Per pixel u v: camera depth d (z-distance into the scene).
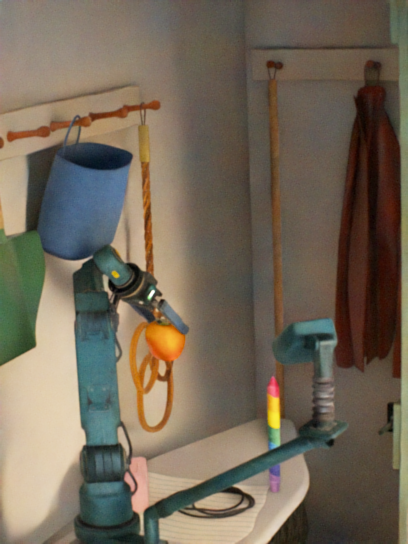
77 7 2.511
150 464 2.679
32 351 2.417
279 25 3.364
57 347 2.510
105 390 2.104
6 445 2.339
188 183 3.091
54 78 2.442
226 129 3.310
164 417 2.843
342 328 3.370
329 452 3.573
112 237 2.450
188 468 2.648
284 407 3.504
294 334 1.867
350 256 3.300
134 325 2.841
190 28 3.058
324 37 3.324
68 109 2.451
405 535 2.491
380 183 3.207
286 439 2.797
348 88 3.329
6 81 2.277
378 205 3.218
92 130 2.551
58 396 2.522
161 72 2.911
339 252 3.286
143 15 2.804
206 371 3.256
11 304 2.219
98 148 2.467
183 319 3.100
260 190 3.487
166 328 2.453
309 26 3.333
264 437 2.816
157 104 2.645
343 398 3.523
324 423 1.866
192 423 3.184
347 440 3.544
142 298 2.359
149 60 2.847
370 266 3.254
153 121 2.884
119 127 2.665
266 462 1.918
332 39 3.317
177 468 2.651
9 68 2.284
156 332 2.452
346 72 3.297
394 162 3.202
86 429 2.083
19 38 2.310
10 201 2.314
